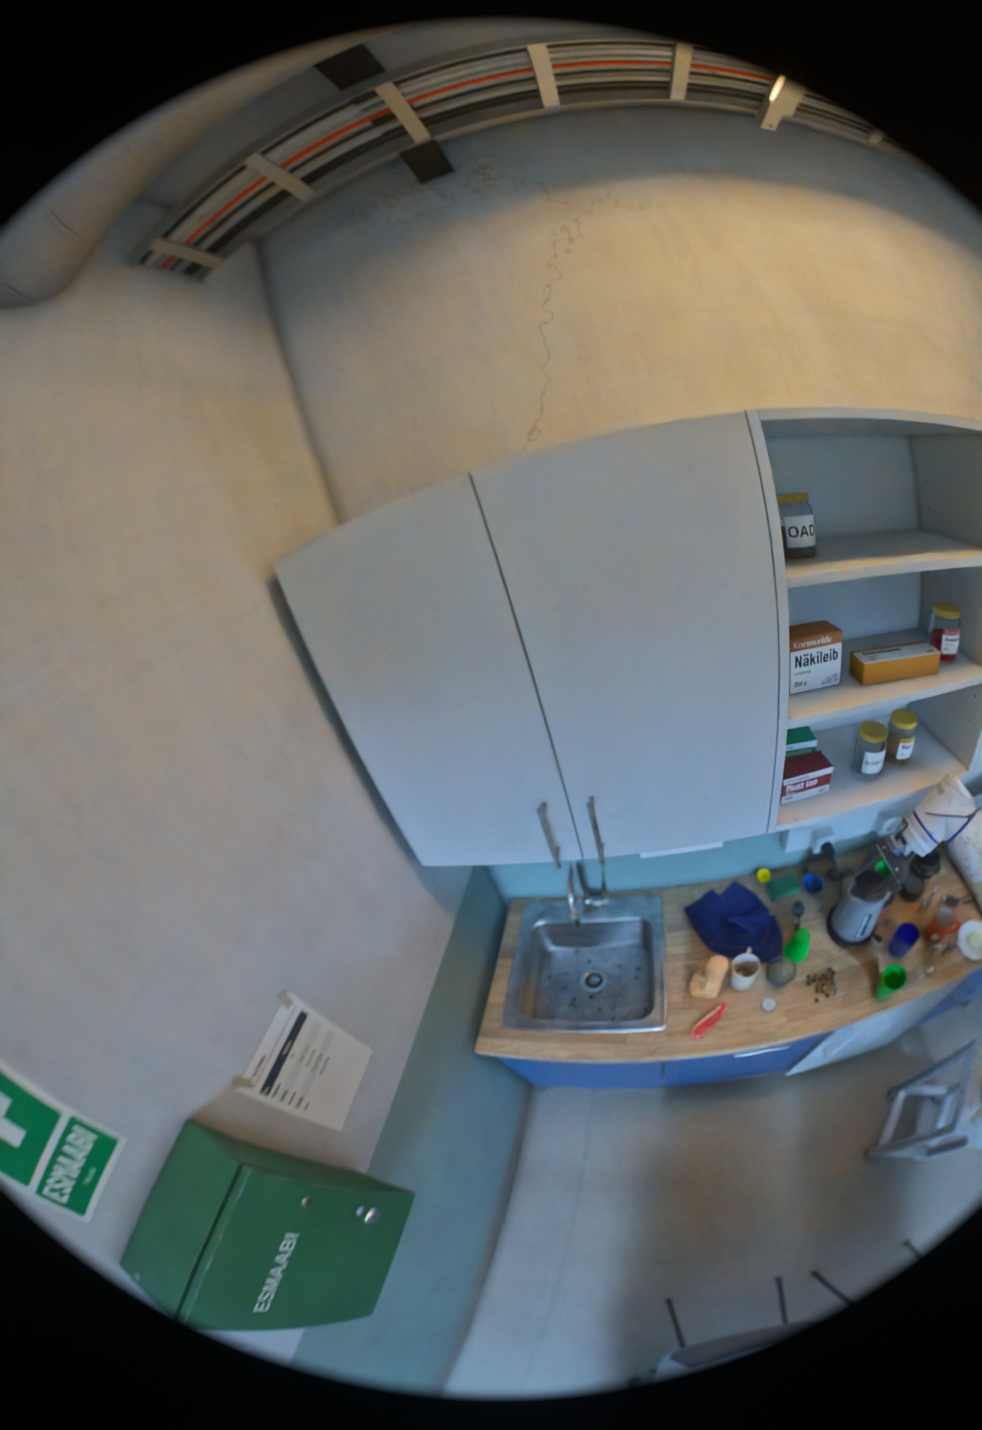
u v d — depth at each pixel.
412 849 0.999
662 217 0.389
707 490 0.456
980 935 0.507
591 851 0.813
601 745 0.683
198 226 0.229
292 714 0.702
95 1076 0.176
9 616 0.229
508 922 1.381
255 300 0.560
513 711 0.686
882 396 0.465
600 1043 0.879
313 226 0.475
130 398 0.346
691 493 0.464
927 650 0.508
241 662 0.601
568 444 0.468
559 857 0.840
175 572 0.480
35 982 0.172
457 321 0.625
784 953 0.892
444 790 0.808
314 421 0.786
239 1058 0.387
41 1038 0.140
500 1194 0.835
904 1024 0.689
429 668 0.678
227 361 0.529
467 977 1.108
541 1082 1.247
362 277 0.574
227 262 0.432
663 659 0.587
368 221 0.475
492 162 0.349
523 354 0.648
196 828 0.468
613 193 0.372
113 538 0.371
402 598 0.626
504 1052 0.928
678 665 0.586
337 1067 0.549
